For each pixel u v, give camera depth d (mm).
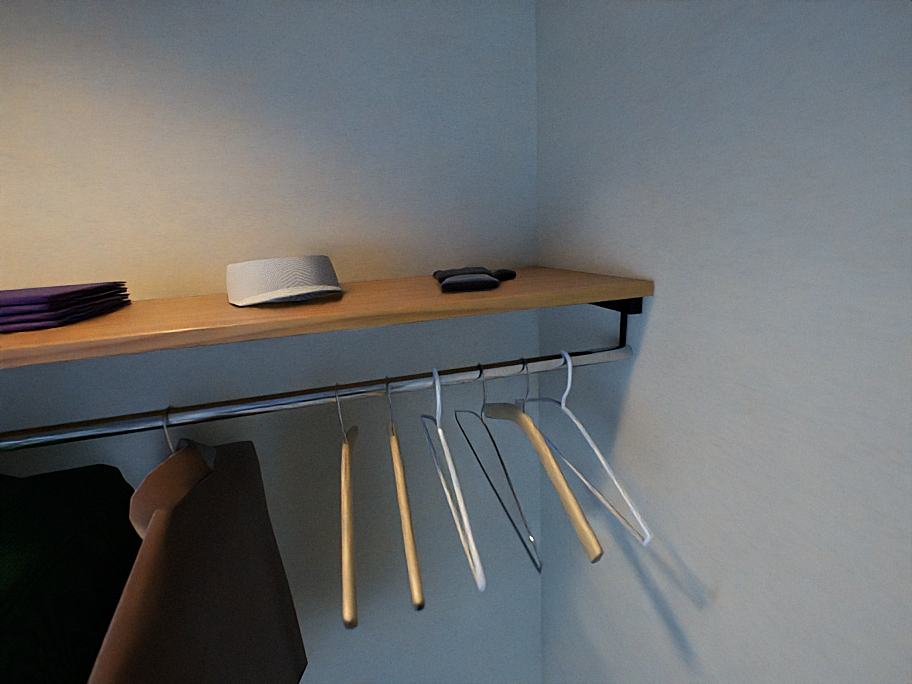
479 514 1078
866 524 350
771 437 427
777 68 376
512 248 920
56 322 500
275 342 844
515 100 842
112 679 339
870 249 324
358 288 719
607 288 552
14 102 654
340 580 1023
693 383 523
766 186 400
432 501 1032
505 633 1208
